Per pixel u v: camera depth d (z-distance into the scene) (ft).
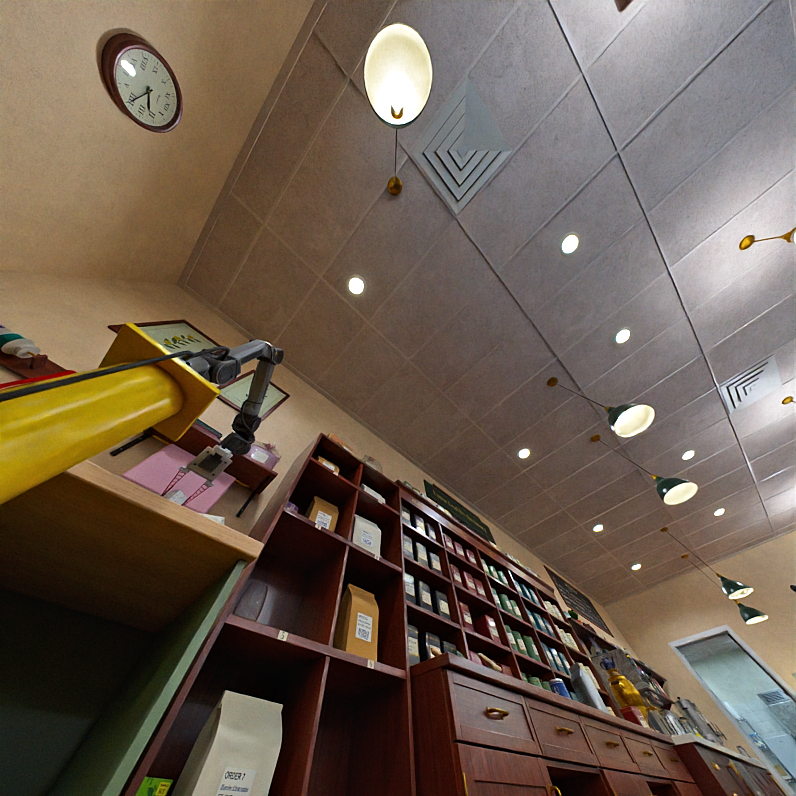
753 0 4.328
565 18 4.455
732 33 4.528
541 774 2.629
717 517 11.556
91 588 1.853
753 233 6.118
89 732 1.706
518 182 5.612
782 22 4.454
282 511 3.014
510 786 2.321
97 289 4.517
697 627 12.548
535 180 5.597
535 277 6.563
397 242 6.145
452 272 6.484
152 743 1.372
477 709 2.658
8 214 3.173
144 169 4.082
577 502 10.826
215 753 1.594
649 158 5.424
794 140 5.269
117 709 1.528
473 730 2.440
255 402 2.521
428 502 6.718
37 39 2.457
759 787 7.016
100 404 0.925
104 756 1.107
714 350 7.598
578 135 5.235
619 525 11.693
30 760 1.507
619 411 5.269
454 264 6.396
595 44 4.612
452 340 7.344
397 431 8.882
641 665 10.935
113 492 1.383
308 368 7.693
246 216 5.835
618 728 4.395
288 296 6.696
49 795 1.419
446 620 4.278
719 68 4.757
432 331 7.212
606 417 8.714
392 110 3.444
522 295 6.773
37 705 1.641
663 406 8.548
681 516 11.468
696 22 4.467
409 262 6.359
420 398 8.258
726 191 5.708
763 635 11.058
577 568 13.427
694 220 5.981
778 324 7.228
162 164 4.247
